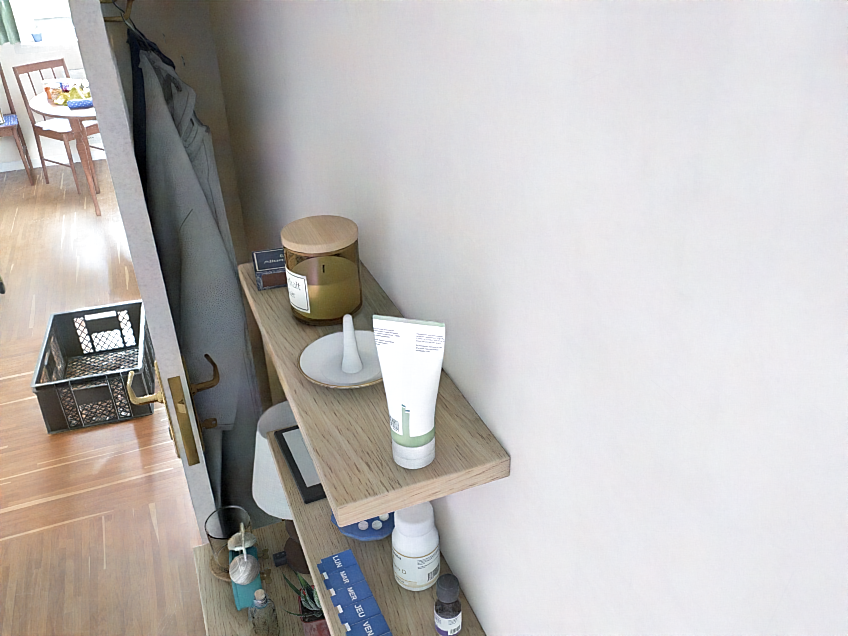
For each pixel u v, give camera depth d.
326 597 0.820
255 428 1.757
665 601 0.434
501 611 0.717
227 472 1.795
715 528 0.375
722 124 0.313
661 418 0.399
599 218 0.415
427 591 0.824
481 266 0.587
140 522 2.537
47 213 5.097
